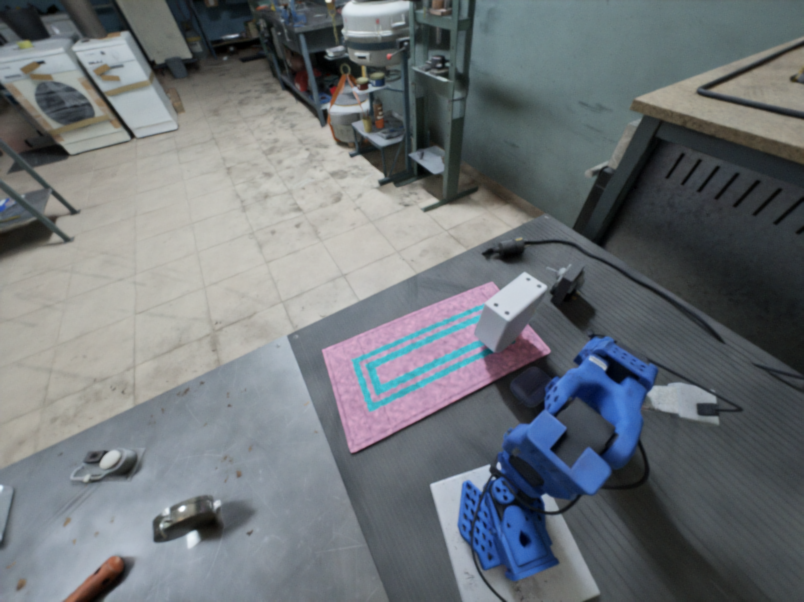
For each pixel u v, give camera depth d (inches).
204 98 169.68
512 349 20.70
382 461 16.96
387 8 72.79
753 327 22.70
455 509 14.95
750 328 22.89
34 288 78.32
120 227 93.70
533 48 64.59
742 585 13.07
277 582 14.01
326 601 13.52
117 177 115.04
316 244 83.04
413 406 18.63
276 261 79.57
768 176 18.81
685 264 24.83
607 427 7.95
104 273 80.47
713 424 11.64
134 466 17.48
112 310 71.89
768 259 20.41
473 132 91.04
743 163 18.14
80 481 17.15
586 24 54.48
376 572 14.03
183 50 200.64
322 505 15.81
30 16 119.72
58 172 120.70
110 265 82.42
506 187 88.92
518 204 87.68
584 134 63.04
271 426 18.55
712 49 42.74
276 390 20.02
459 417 18.24
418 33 93.37
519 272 25.47
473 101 85.75
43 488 17.09
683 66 46.00
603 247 30.52
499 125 81.36
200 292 73.99
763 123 17.61
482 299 23.61
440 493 15.41
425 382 19.57
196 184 108.11
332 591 13.71
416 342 21.49
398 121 104.03
